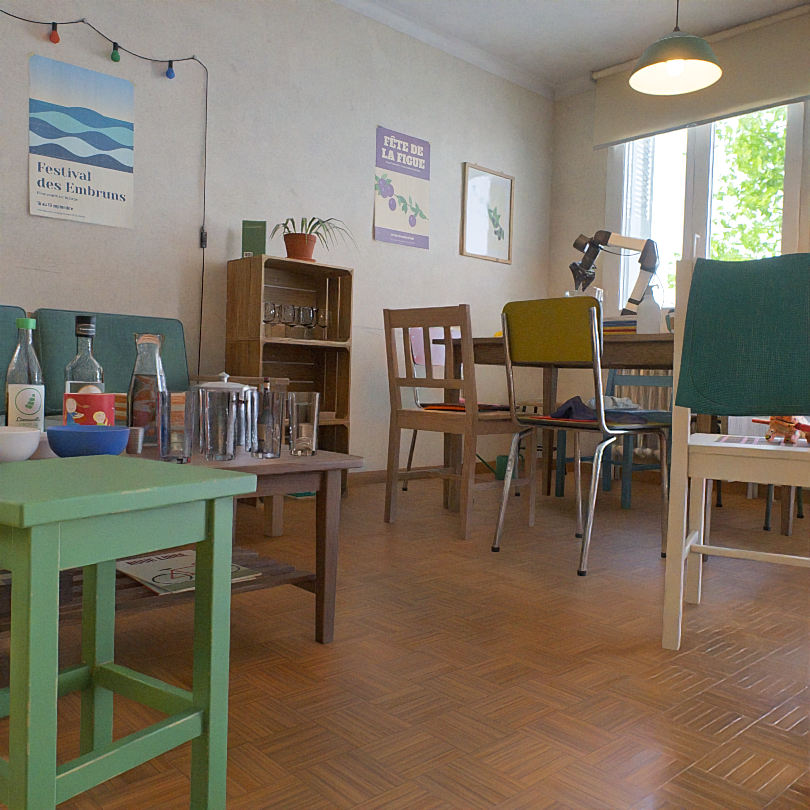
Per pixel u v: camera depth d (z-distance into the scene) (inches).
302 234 133.29
